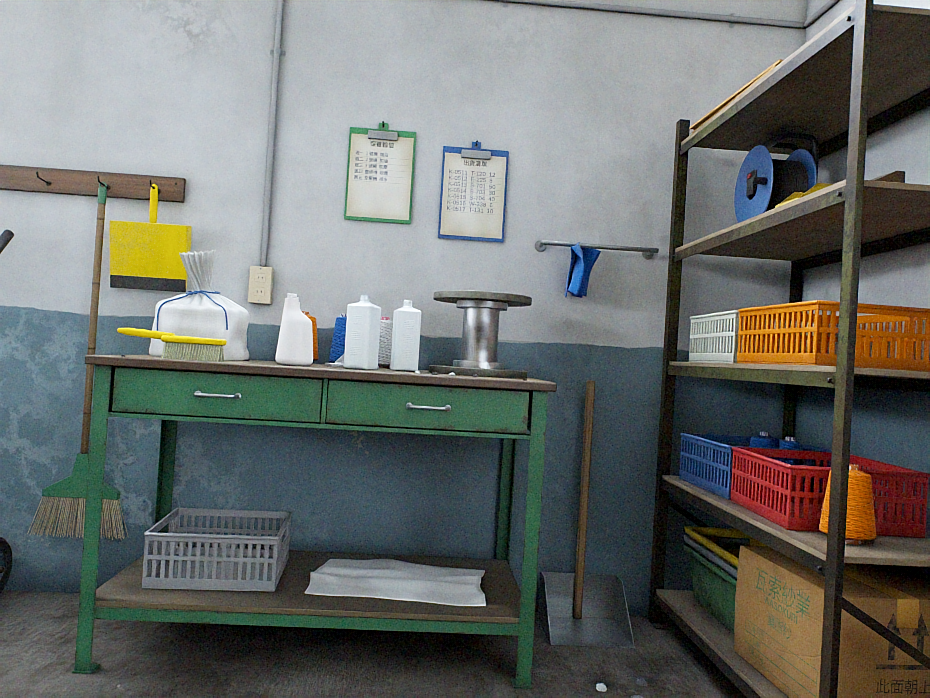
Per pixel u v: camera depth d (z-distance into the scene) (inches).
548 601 97.00
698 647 89.57
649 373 100.31
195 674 74.03
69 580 95.39
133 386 73.38
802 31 102.21
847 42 64.66
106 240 96.21
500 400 75.56
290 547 97.14
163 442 94.71
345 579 83.53
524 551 75.67
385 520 97.92
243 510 90.87
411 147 98.40
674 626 96.39
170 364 73.00
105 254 96.18
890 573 68.94
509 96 99.64
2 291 95.35
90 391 93.37
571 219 99.93
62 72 96.15
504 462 97.67
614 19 100.64
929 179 75.25
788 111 82.33
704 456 94.48
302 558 92.29
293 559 91.62
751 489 75.02
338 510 97.57
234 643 82.27
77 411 95.72
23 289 95.51
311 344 79.56
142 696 68.82
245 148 97.44
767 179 85.00
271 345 97.32
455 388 75.30
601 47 100.48
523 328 99.35
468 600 79.57
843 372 56.95
